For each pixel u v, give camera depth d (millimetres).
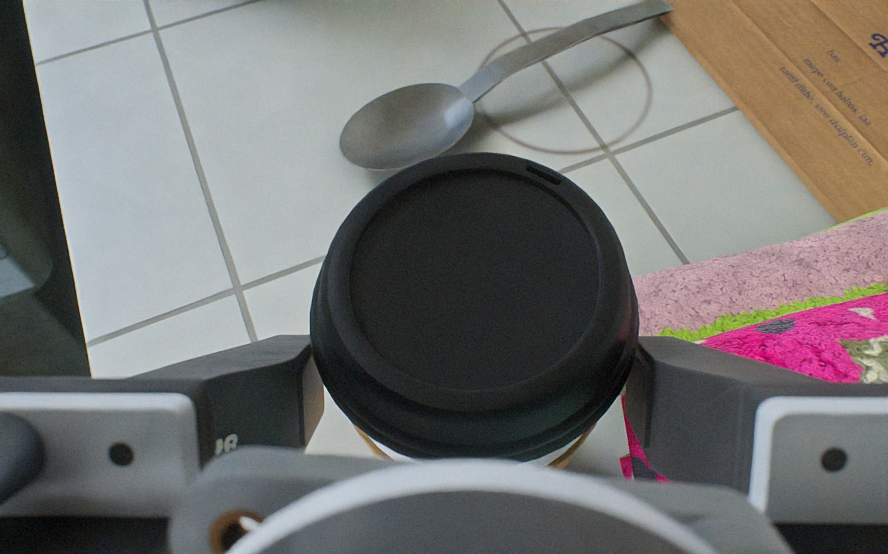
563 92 314
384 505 54
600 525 52
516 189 152
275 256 275
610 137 300
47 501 85
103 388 89
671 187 286
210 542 66
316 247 276
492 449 133
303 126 308
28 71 887
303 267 272
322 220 283
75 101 319
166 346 256
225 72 326
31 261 557
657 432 139
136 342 257
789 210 279
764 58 315
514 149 299
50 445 84
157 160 300
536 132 303
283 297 265
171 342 257
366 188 290
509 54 305
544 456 145
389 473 59
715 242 273
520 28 336
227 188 292
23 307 634
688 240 273
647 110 308
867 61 313
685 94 312
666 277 234
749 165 291
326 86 320
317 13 345
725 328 219
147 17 346
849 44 318
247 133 307
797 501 83
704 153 295
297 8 347
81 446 84
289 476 65
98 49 336
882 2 331
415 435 134
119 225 284
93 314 264
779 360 182
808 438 82
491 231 148
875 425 81
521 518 51
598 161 294
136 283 270
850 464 82
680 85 315
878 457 82
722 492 69
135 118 313
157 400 85
